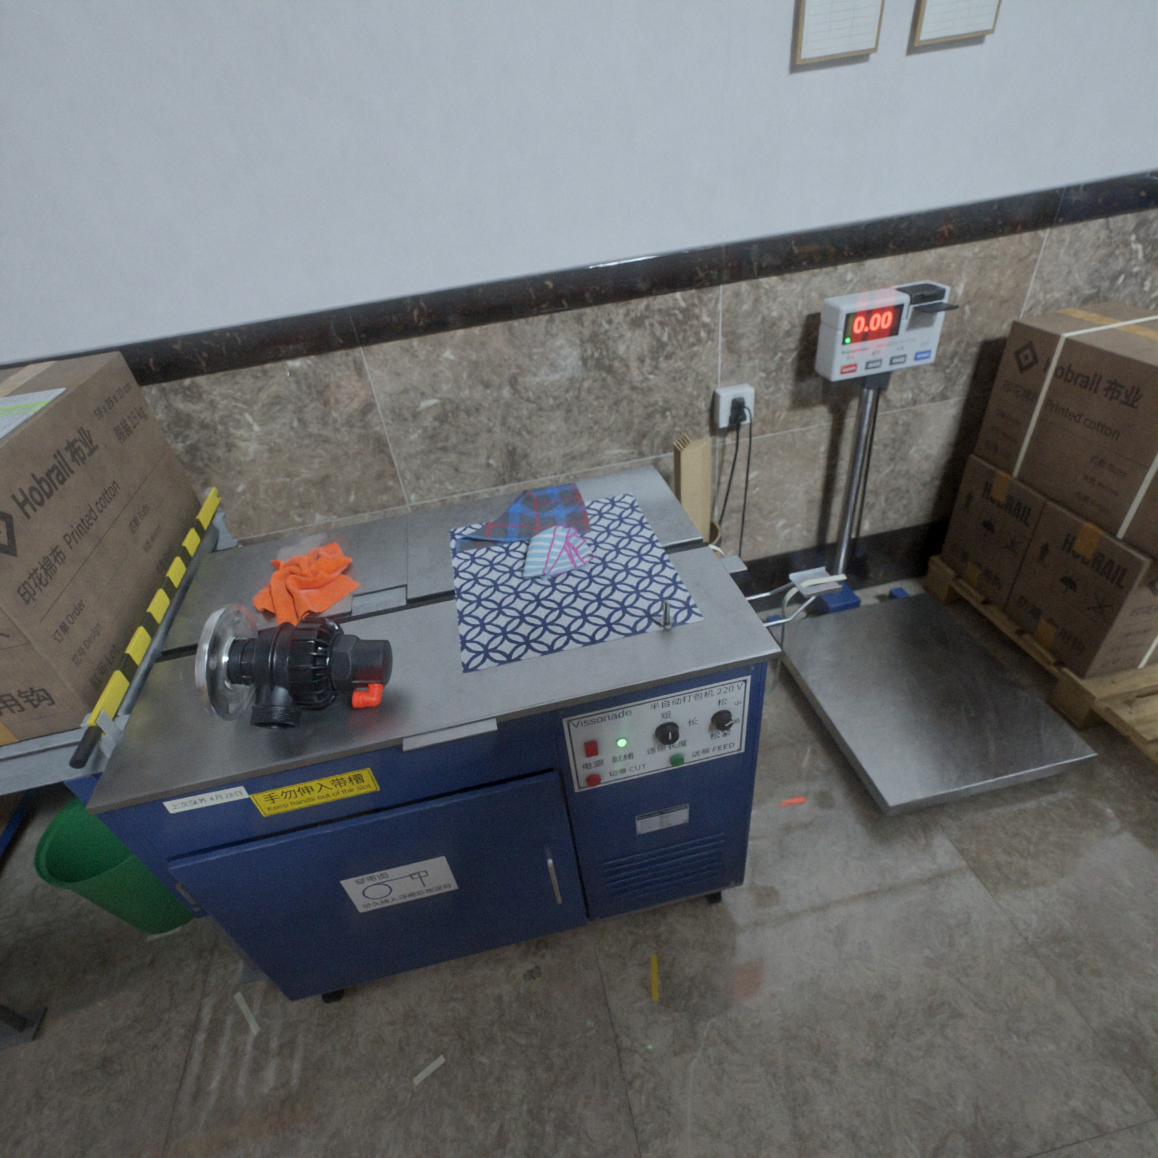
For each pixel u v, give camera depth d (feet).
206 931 4.662
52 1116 3.892
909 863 4.450
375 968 3.765
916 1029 3.705
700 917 4.331
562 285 4.432
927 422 5.704
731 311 4.792
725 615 3.050
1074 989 3.775
